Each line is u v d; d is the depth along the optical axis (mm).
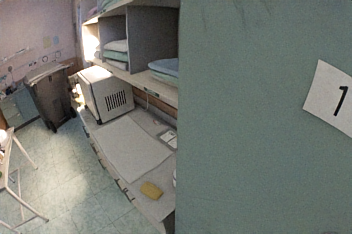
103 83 853
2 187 416
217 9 100
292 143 99
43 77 1527
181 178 269
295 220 111
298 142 94
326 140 73
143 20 520
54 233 776
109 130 928
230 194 184
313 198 89
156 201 561
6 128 1612
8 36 1244
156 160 746
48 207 1001
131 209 1246
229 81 125
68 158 1675
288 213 118
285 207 120
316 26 53
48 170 1427
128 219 1147
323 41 54
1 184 429
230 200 190
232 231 225
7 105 1583
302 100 82
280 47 80
